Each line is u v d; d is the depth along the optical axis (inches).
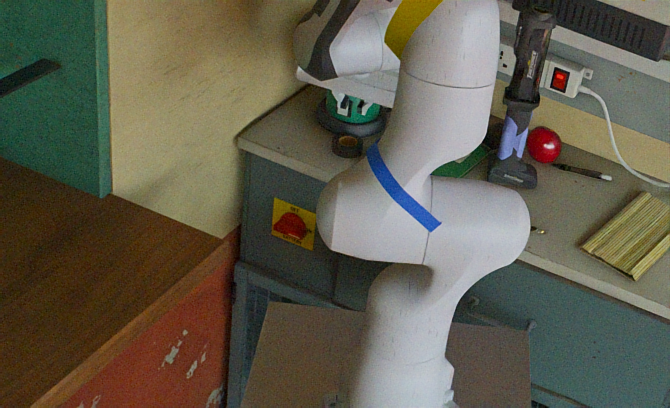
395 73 67.88
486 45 46.08
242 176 76.08
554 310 71.12
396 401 53.11
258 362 58.03
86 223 58.73
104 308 53.94
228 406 86.02
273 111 75.95
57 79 57.30
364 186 47.86
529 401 60.65
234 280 78.83
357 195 47.85
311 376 58.15
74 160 59.87
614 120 79.37
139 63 59.43
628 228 74.26
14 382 48.87
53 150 59.98
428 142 46.86
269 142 72.71
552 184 77.07
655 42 70.98
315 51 58.87
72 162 59.99
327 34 57.39
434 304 51.09
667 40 71.62
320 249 75.77
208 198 72.53
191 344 78.10
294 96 78.24
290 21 74.44
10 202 58.62
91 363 51.25
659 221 76.02
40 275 54.71
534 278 70.32
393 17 46.17
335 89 69.21
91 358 51.22
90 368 51.33
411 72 46.12
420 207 47.97
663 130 78.56
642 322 69.43
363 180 47.97
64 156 59.95
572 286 69.74
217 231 75.52
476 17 45.32
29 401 48.22
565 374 73.58
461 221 49.06
